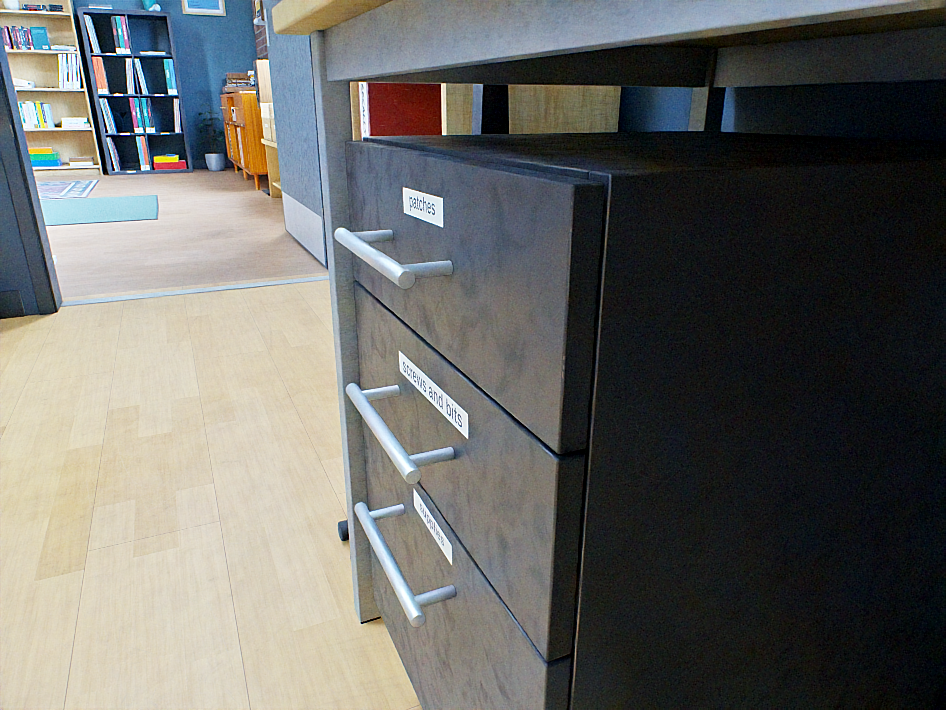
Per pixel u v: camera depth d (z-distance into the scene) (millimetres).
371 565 830
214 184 5755
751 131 880
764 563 453
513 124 1022
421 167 466
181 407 1513
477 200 390
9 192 2043
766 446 413
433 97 1420
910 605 565
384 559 568
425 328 509
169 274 2700
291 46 2748
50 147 6399
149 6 6284
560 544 368
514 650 439
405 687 787
